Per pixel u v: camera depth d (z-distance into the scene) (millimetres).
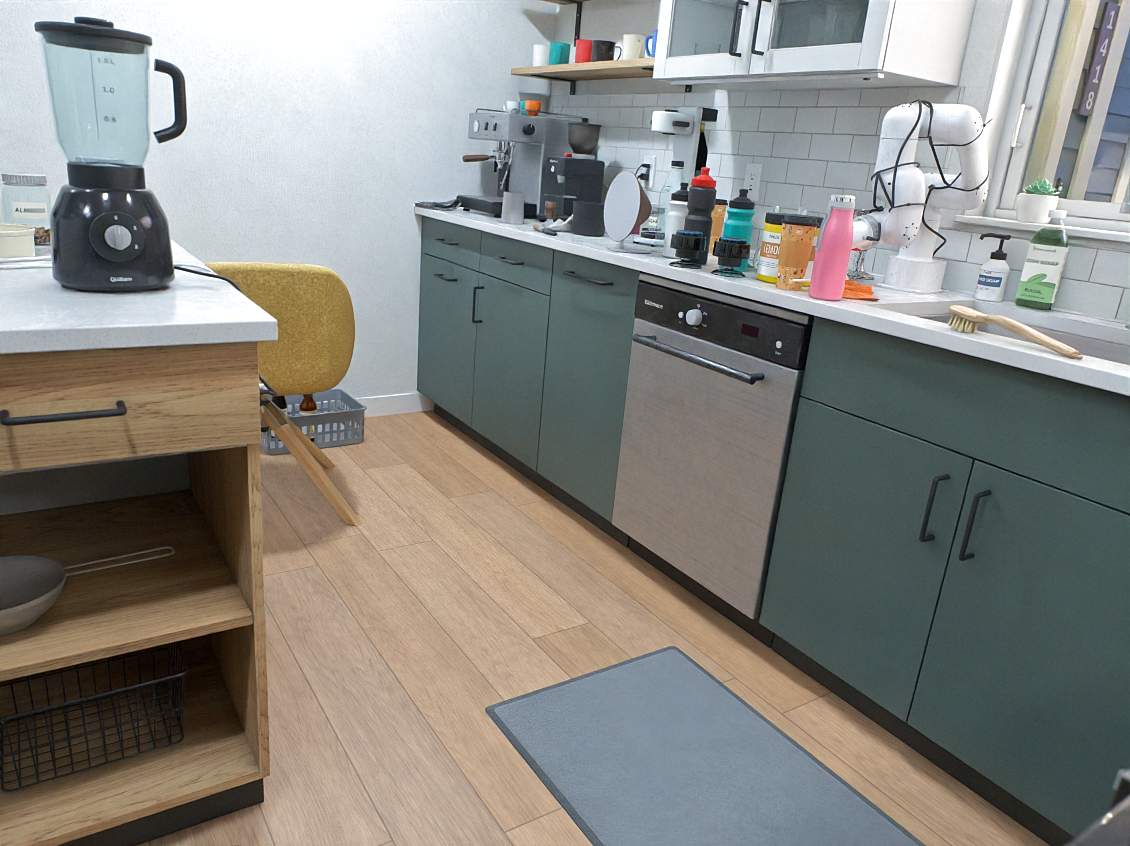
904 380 1608
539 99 3572
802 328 1788
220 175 2974
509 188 3407
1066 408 1360
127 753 1404
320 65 3046
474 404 3197
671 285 2141
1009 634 1482
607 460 2482
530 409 2838
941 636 1597
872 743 1770
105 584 1347
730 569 2061
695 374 2096
